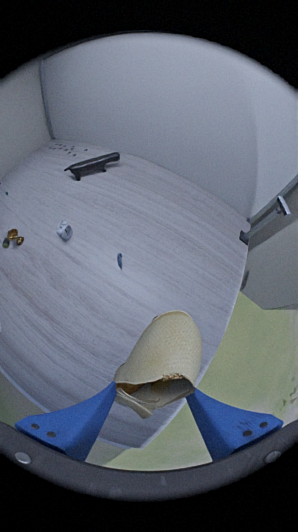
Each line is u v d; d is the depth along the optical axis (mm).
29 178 620
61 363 394
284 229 616
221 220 665
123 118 527
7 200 559
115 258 535
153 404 118
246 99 182
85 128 650
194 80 211
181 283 538
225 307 530
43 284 470
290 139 196
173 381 124
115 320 471
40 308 442
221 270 577
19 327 403
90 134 691
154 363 81
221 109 293
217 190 683
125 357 435
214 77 157
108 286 502
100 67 202
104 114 524
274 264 877
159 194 658
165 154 655
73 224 557
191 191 698
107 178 657
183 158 626
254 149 367
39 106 431
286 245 679
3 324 389
